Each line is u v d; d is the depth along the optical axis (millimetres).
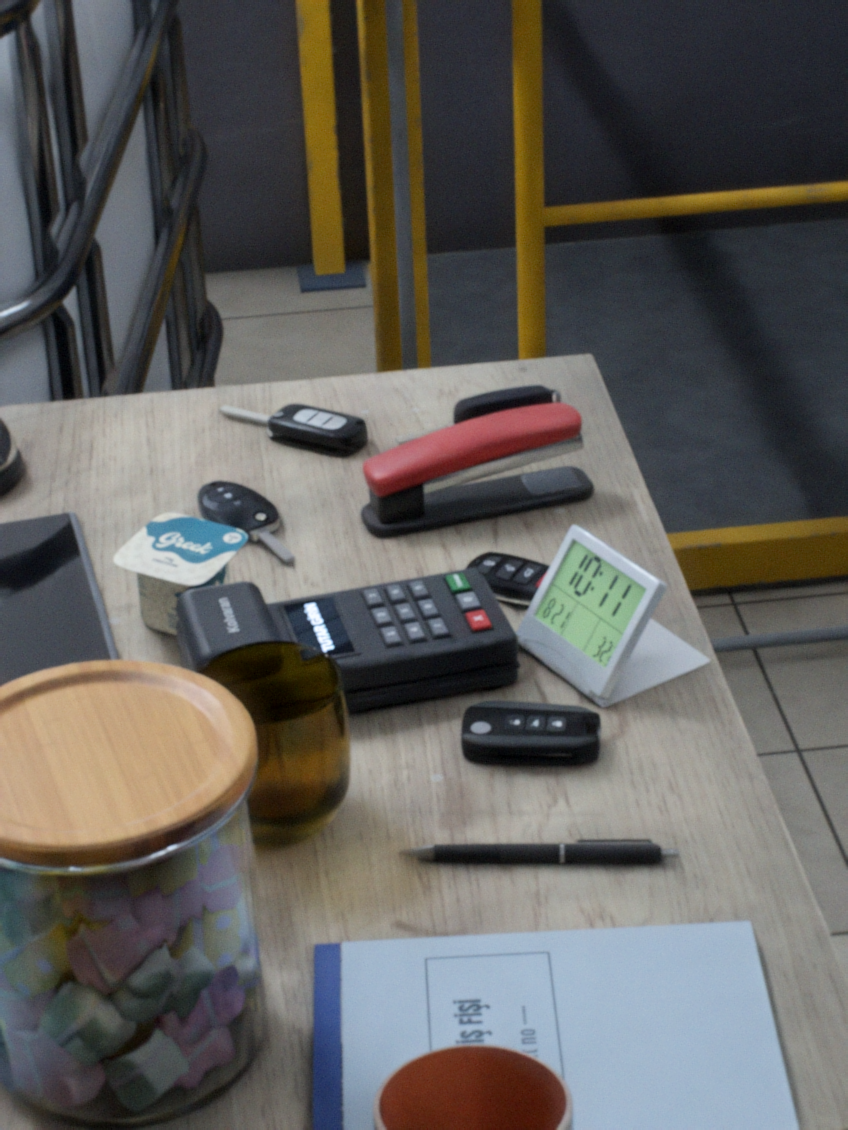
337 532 1529
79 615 1440
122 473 1605
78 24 2103
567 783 1296
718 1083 1088
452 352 3841
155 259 2386
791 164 4187
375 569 1490
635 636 1345
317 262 4107
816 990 1151
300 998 1159
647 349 3825
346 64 3999
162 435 1648
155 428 1657
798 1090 1095
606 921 1199
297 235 4142
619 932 1178
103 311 2066
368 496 1567
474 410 1594
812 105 4137
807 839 2777
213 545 1420
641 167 4156
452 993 1145
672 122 4121
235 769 1033
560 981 1150
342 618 1374
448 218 4160
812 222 4246
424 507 1524
